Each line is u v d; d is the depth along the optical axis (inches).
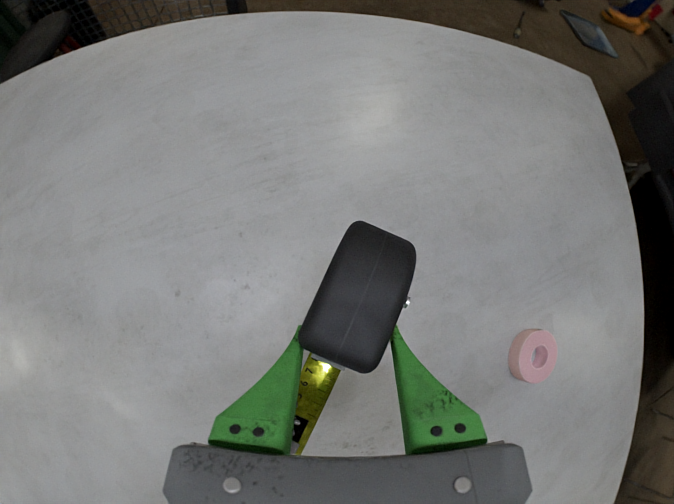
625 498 39.00
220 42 14.53
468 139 14.73
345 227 13.35
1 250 11.33
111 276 12.03
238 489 2.86
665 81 22.24
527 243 14.10
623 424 12.97
